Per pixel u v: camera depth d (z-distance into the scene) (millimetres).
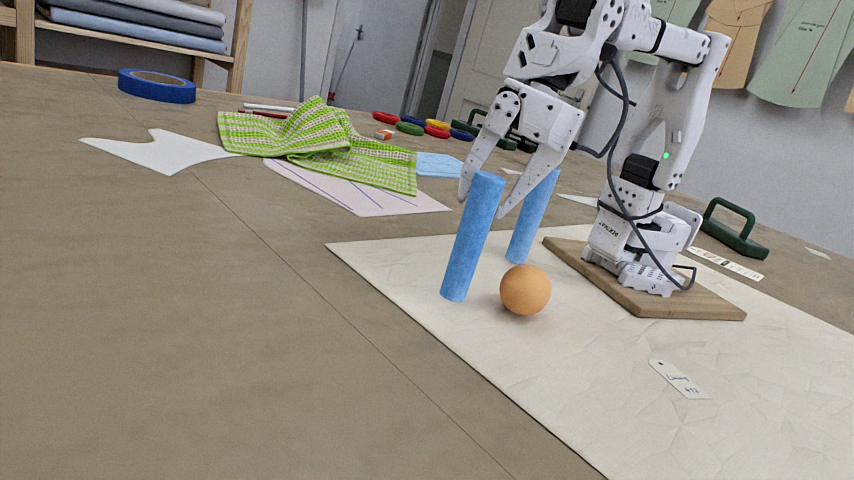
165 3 1786
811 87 2151
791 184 2294
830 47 2097
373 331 354
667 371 412
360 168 726
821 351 551
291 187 586
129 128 627
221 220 454
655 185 501
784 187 2313
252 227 458
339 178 666
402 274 448
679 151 476
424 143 1062
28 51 1591
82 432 219
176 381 262
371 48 5391
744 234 915
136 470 210
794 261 964
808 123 2234
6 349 250
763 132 2356
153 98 787
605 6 352
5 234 343
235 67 2024
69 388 239
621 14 363
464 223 405
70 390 238
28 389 232
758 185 2385
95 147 537
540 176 397
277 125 775
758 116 2366
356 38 5558
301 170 654
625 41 380
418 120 1236
